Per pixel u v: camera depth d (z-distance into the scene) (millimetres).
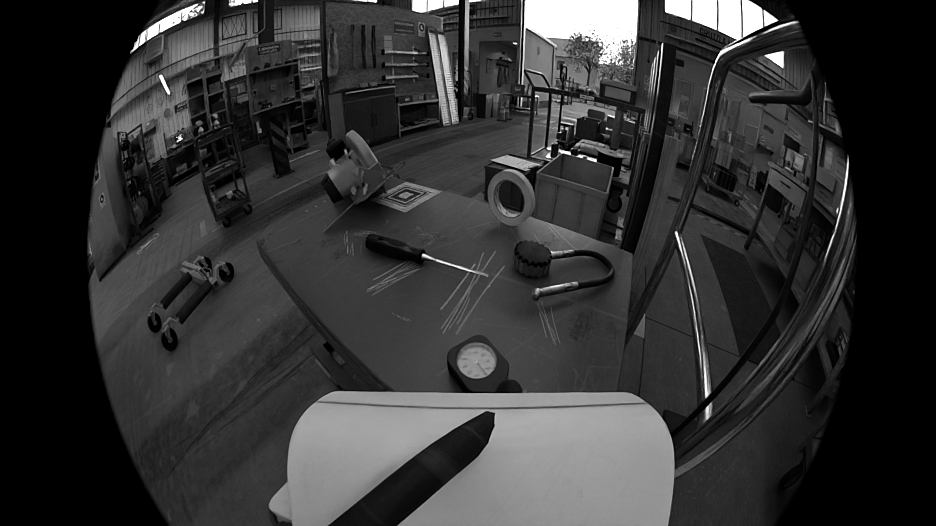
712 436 115
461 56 5780
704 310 1156
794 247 1090
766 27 75
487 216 643
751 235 1653
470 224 610
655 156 884
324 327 363
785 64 2383
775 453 390
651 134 864
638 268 1055
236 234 1758
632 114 6671
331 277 448
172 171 4319
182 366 713
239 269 1373
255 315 1080
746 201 3267
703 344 196
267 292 1227
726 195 3266
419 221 618
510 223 604
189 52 3373
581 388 290
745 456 475
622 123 3654
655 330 1081
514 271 476
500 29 7649
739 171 4810
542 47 9222
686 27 4344
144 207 1827
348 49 3202
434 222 615
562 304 409
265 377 824
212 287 1099
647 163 917
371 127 3710
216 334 929
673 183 3018
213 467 455
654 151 878
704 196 2734
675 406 756
